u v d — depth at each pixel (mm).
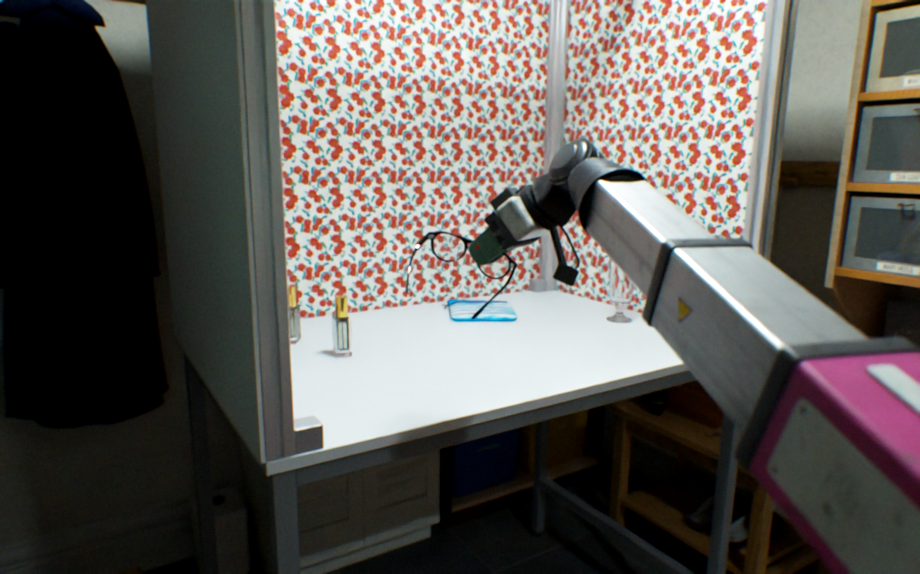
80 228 1568
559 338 1410
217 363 996
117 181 1561
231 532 1823
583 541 2077
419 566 1939
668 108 1518
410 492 1956
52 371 1569
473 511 2191
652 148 1571
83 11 1495
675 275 553
